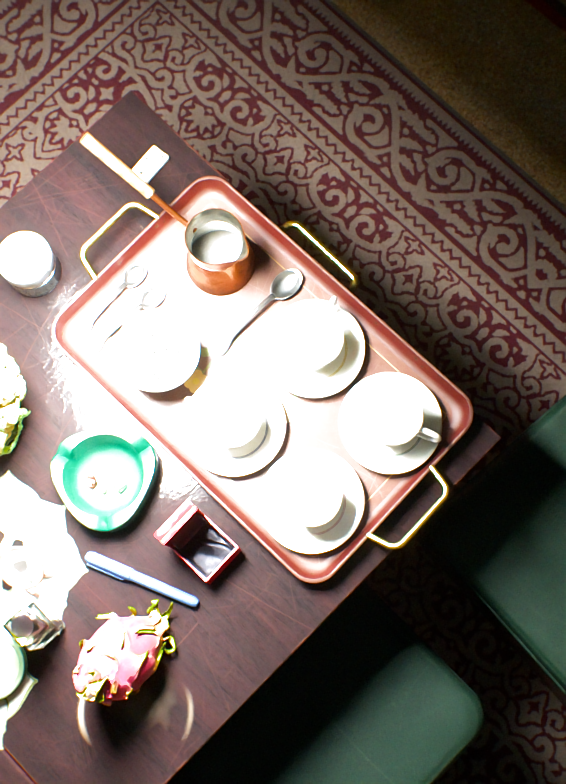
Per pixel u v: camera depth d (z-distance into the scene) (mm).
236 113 1842
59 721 1060
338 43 1867
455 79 1854
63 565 1092
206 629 1076
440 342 1747
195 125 1839
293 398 1121
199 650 1072
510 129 1831
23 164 1831
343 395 1120
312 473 1062
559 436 1291
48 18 1890
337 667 1234
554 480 1276
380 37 1874
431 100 1839
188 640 1074
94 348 1133
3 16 1892
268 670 1066
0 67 1871
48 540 1098
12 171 1828
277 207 1803
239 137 1833
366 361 1128
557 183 1808
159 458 1115
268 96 1848
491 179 1806
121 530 1099
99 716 1060
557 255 1774
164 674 1067
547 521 1265
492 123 1834
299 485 1084
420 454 1092
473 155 1816
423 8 1884
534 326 1749
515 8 1880
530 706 1621
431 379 1118
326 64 1859
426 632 1648
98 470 1108
